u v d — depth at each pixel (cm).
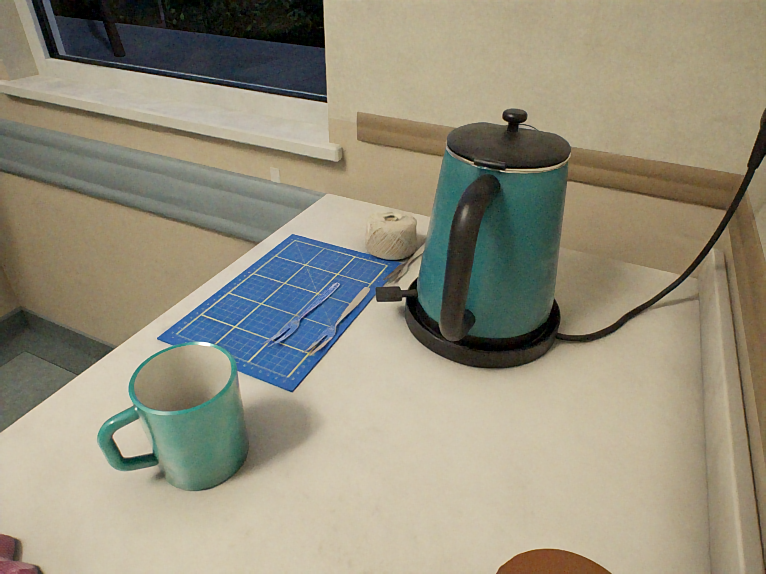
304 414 49.6
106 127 120.1
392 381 53.4
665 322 62.5
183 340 57.6
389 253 71.0
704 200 72.9
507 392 52.5
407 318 60.2
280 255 72.7
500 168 45.1
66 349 187.9
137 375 40.2
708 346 55.7
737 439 41.9
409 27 78.9
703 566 38.5
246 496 42.4
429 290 56.0
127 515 40.8
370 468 44.8
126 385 52.2
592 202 80.5
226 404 39.6
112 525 40.1
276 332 59.0
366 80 86.3
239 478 43.7
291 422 48.7
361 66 85.4
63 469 44.1
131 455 45.4
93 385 52.1
